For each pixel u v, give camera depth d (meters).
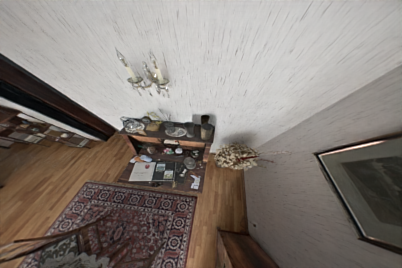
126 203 1.699
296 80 0.609
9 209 1.634
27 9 0.459
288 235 0.880
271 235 1.059
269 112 0.886
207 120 0.947
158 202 1.714
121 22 0.462
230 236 1.276
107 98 0.966
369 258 0.476
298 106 0.788
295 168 0.927
